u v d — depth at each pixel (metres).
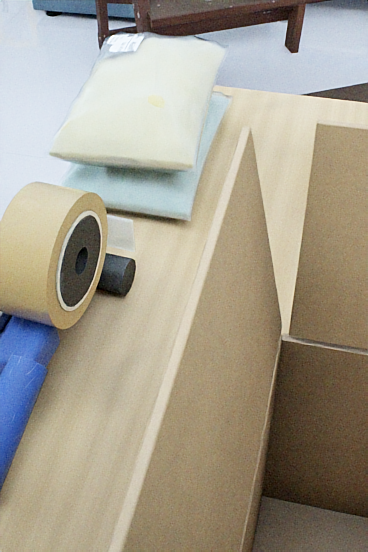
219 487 0.233
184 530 0.196
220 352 0.232
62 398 0.561
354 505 0.458
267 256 0.310
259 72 2.123
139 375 0.576
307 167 0.780
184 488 0.195
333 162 0.292
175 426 0.187
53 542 0.470
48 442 0.530
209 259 0.220
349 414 0.386
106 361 0.588
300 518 0.468
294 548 0.453
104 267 0.627
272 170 0.778
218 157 0.800
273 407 0.401
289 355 0.363
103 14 1.897
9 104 2.032
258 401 0.295
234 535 0.256
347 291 0.328
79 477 0.507
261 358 0.300
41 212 0.500
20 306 0.505
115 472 0.510
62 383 0.572
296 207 0.730
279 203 0.735
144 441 0.172
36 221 0.495
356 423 0.391
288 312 0.622
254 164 0.281
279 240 0.693
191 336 0.200
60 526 0.479
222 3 1.450
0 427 0.490
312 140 0.819
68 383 0.572
